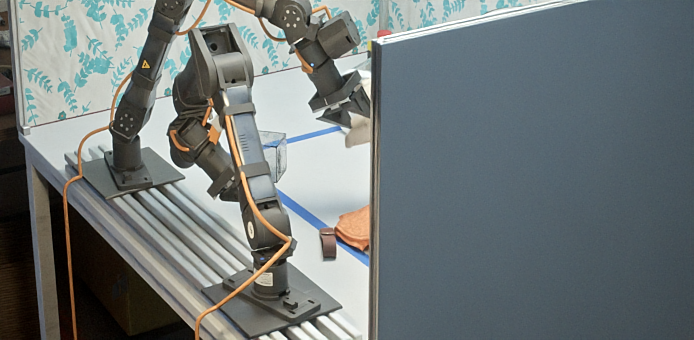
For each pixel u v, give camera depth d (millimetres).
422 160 1779
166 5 2603
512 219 1909
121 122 2711
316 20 2557
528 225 1931
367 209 2659
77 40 3142
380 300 1810
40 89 3125
